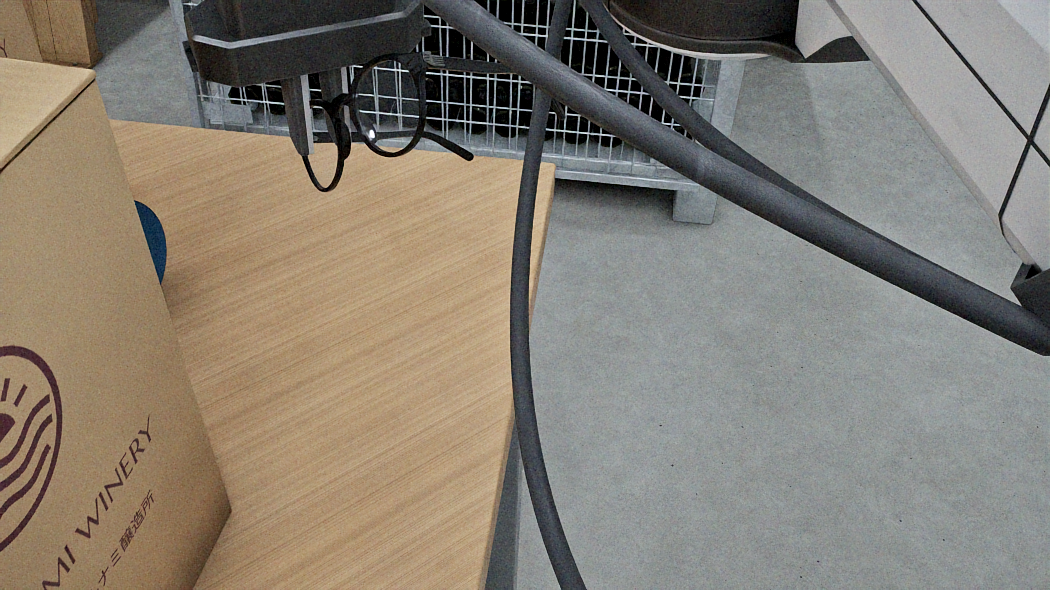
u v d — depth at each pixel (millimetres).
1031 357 1981
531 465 202
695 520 1667
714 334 2003
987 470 1764
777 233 2255
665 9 248
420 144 2221
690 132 205
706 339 1991
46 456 417
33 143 375
